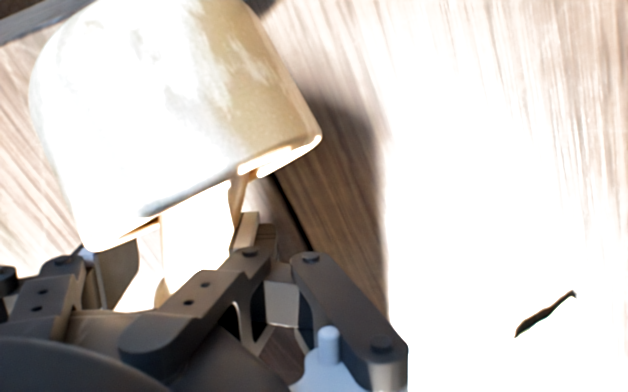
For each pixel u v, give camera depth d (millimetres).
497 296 288
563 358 315
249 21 162
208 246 188
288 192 260
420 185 248
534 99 215
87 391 76
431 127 229
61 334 128
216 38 149
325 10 203
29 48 227
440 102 221
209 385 113
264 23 209
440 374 338
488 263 274
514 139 228
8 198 286
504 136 227
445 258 275
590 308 286
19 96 244
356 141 237
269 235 197
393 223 265
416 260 279
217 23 151
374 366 116
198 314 128
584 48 200
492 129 226
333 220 268
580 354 311
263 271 164
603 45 198
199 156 141
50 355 80
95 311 146
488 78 212
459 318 303
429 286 290
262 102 151
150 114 141
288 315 165
